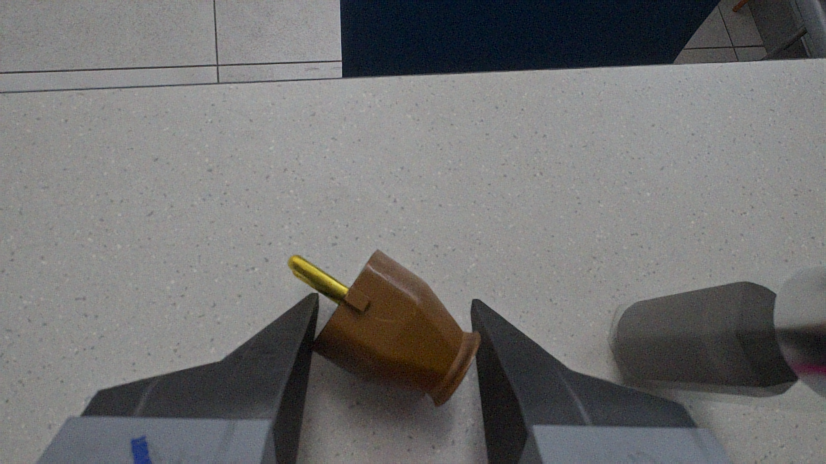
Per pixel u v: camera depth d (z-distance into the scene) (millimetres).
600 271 174
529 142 184
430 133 178
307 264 127
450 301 162
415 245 165
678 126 197
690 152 194
